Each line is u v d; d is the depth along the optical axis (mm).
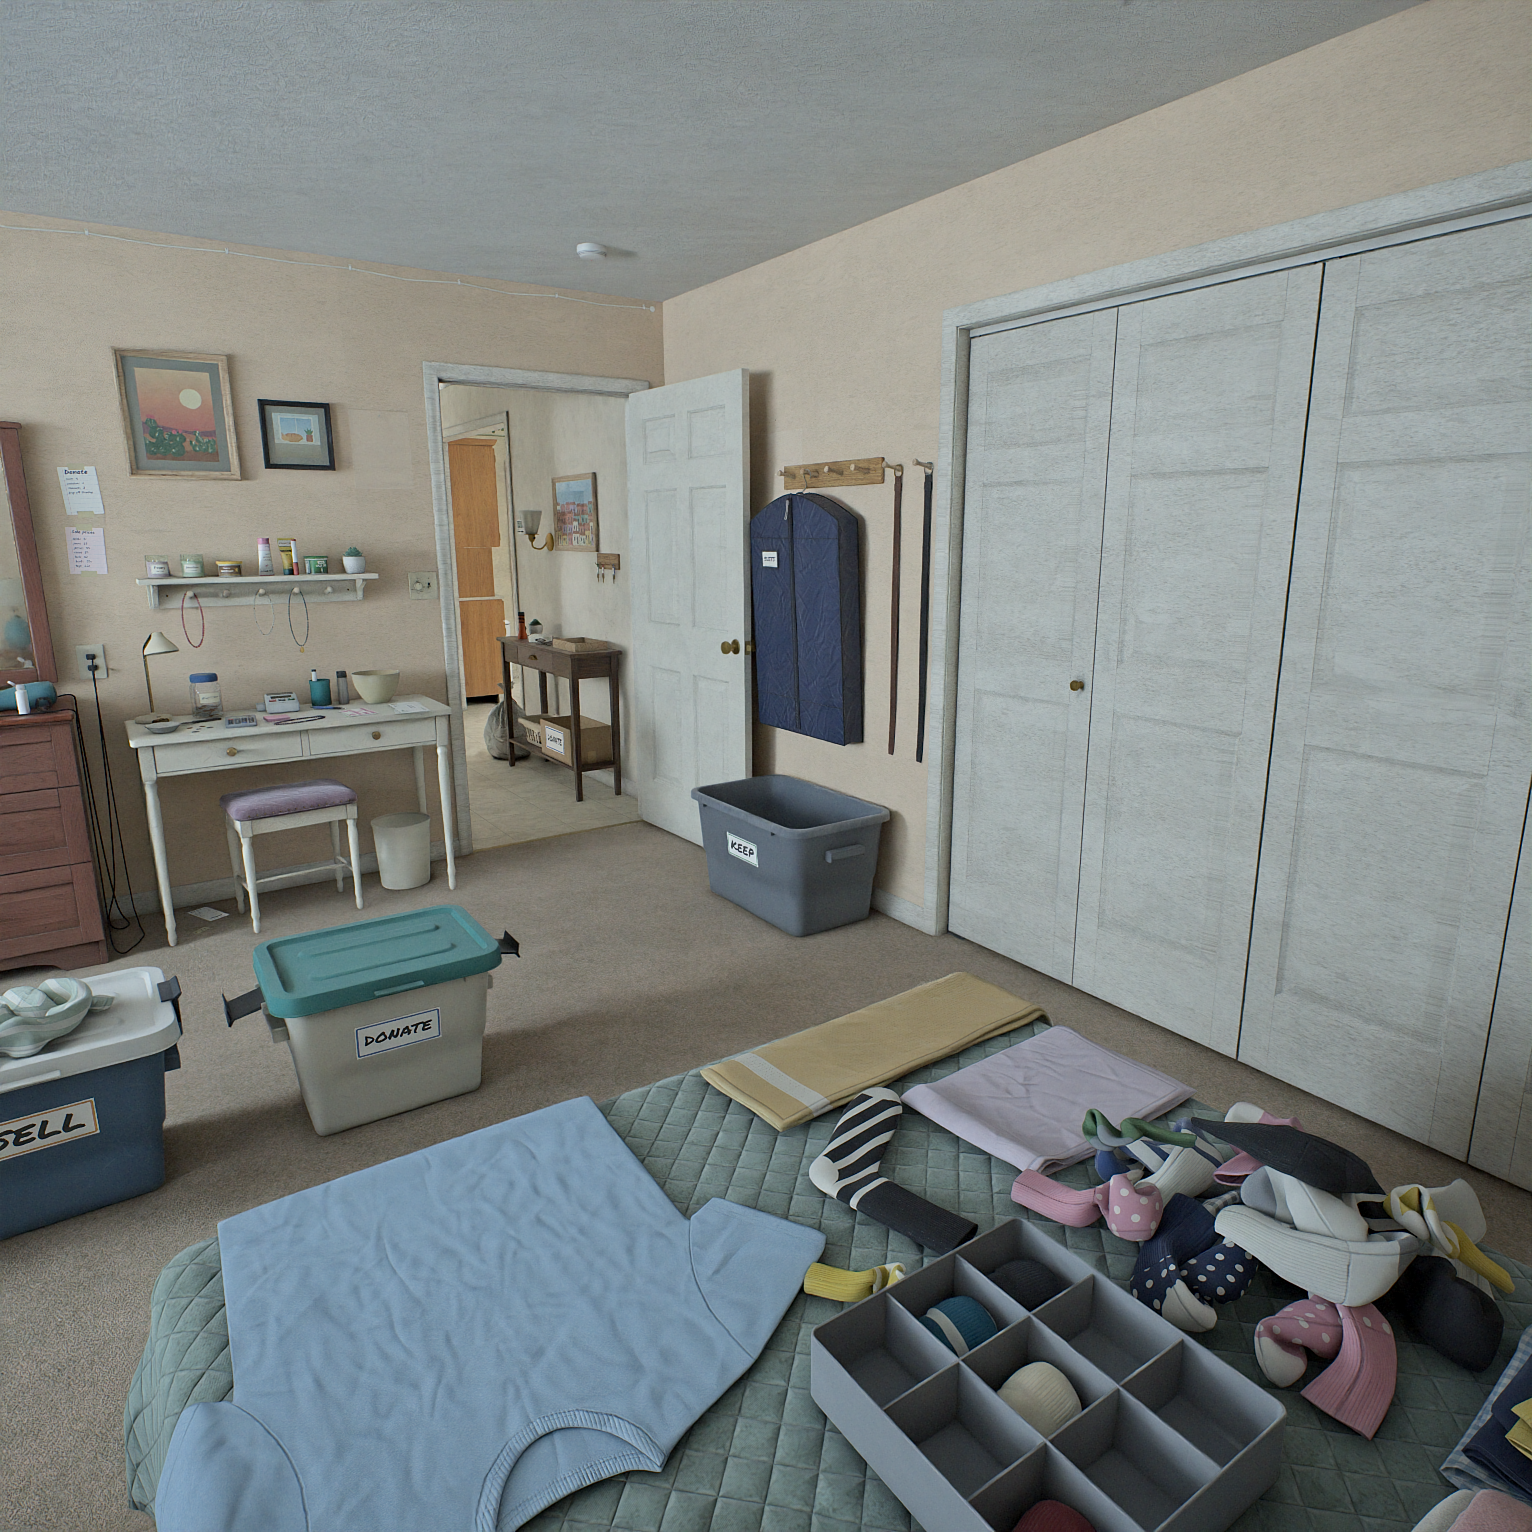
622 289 4305
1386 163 2081
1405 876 2273
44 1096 2003
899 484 3398
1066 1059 1593
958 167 2880
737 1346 1037
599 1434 939
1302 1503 877
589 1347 1036
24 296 3285
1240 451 2463
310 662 3978
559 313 4289
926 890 3546
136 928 3659
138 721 3563
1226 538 2522
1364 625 2277
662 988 3156
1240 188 2336
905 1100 1478
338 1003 2272
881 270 3353
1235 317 2430
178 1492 891
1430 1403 975
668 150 2740
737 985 3174
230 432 3666
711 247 3676
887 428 3427
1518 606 2028
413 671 4212
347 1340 1046
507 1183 1298
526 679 6580
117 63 2218
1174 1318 1040
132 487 3544
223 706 3831
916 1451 841
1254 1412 906
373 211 3246
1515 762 2067
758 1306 1090
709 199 3146
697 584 4281
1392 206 2072
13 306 3274
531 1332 1056
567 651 5263
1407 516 2175
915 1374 994
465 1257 1165
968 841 3427
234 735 3448
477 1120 2451
